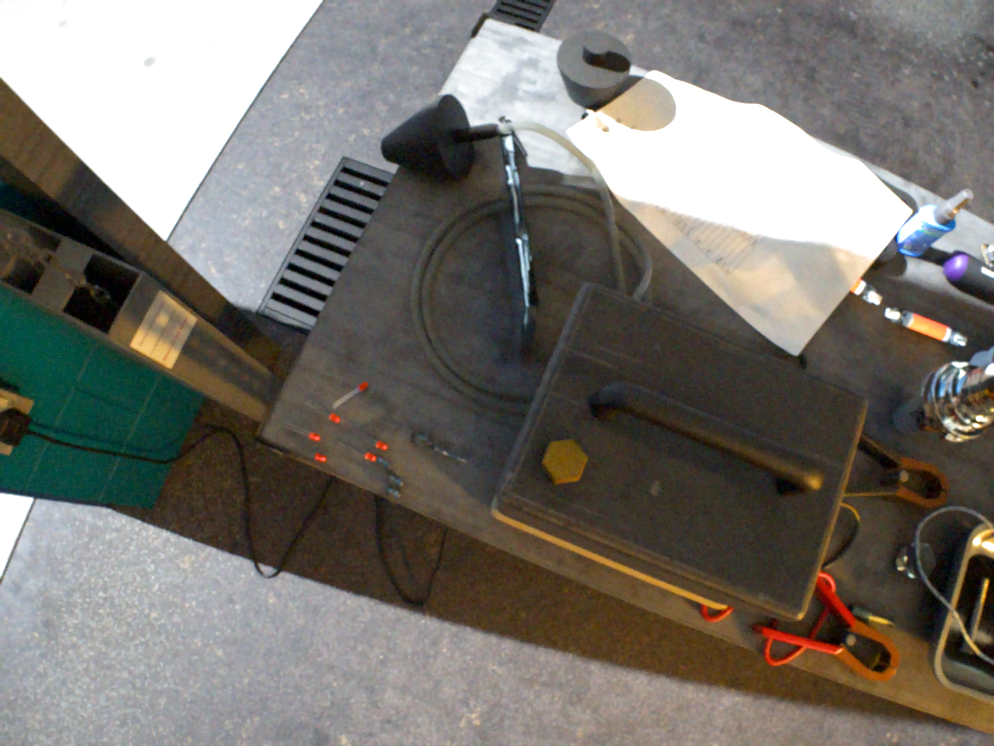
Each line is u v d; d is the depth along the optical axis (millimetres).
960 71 1669
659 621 1315
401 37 1683
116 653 1300
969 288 575
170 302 720
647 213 606
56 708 1265
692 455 382
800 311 582
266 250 1529
